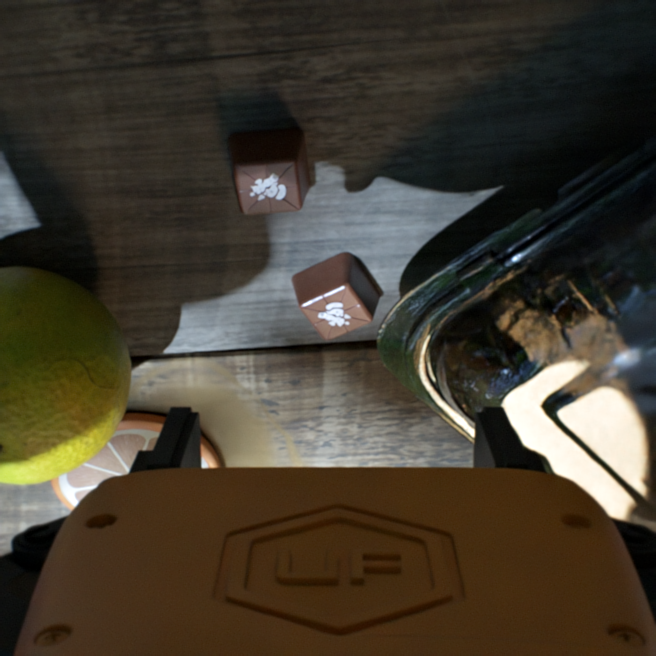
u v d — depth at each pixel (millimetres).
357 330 448
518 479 201
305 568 169
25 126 383
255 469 205
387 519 185
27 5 353
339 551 175
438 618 153
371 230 415
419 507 188
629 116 383
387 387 470
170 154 391
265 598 159
